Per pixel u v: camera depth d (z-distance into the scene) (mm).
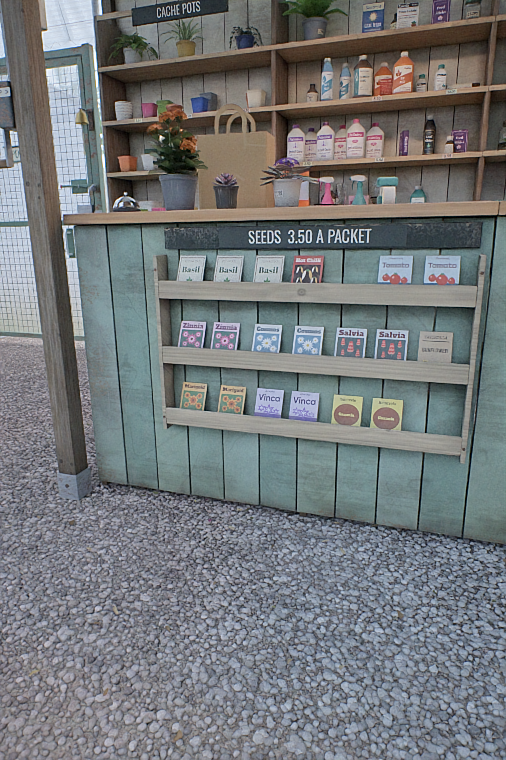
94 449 2205
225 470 1671
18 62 1433
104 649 1143
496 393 1347
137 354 1667
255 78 3218
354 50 2910
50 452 2187
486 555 1445
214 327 1545
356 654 1118
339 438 1447
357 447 1509
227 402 1578
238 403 1567
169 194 1605
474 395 1367
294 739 928
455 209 1241
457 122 2931
